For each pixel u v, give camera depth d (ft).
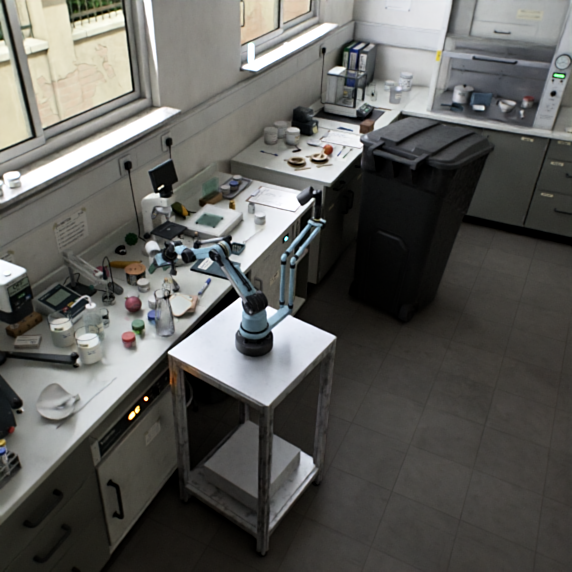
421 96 17.671
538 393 12.235
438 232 12.807
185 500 9.813
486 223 17.647
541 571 9.258
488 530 9.739
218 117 12.606
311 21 16.219
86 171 9.473
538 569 9.280
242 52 13.422
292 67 15.202
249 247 10.678
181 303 9.080
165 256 9.024
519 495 10.287
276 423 11.322
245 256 10.434
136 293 9.380
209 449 10.789
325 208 13.383
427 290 13.967
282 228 11.263
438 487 10.330
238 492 9.270
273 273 11.594
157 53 10.525
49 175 8.559
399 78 18.666
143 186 11.148
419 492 10.233
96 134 9.827
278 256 11.589
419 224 12.525
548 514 10.031
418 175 12.047
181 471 9.509
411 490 10.257
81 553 7.989
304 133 14.989
